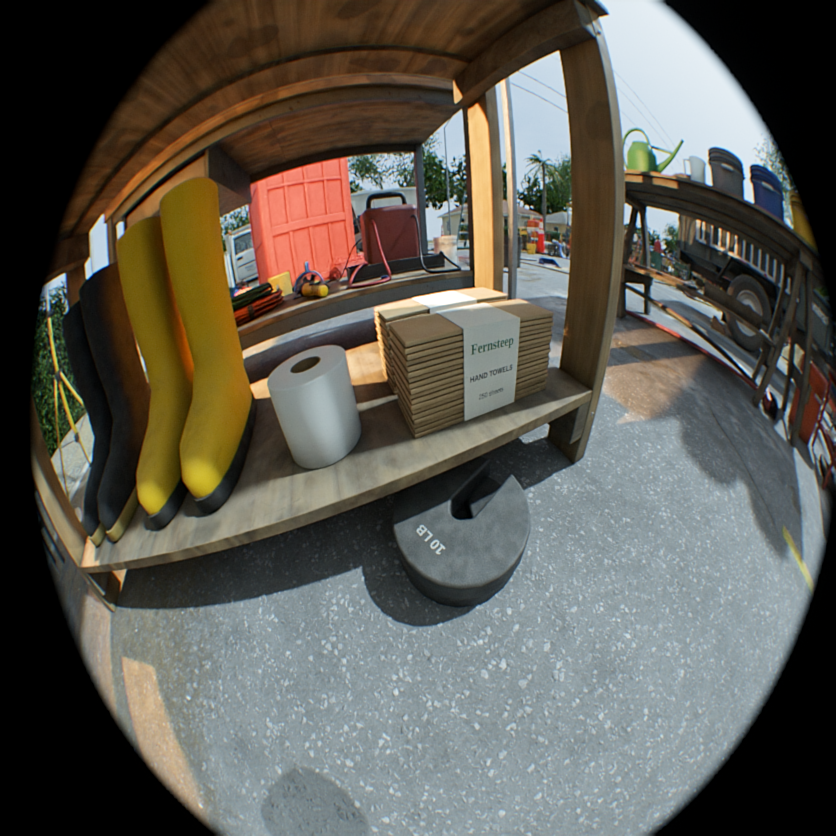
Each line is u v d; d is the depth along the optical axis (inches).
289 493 10.36
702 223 48.60
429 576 10.39
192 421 9.37
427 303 15.71
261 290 29.20
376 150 37.29
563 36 4.90
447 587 10.07
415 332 11.46
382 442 12.79
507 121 21.03
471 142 18.56
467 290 18.58
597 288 12.66
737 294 39.55
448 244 102.64
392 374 15.76
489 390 13.46
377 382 17.81
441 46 10.20
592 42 4.21
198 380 10.68
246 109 12.28
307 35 5.68
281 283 78.14
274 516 9.34
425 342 10.91
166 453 8.63
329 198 94.11
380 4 4.87
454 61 11.79
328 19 4.95
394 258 38.09
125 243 4.57
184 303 9.26
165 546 6.99
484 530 11.94
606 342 13.66
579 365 15.76
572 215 12.49
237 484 10.73
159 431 8.79
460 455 11.94
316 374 10.16
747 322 18.84
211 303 10.70
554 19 4.20
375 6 4.97
